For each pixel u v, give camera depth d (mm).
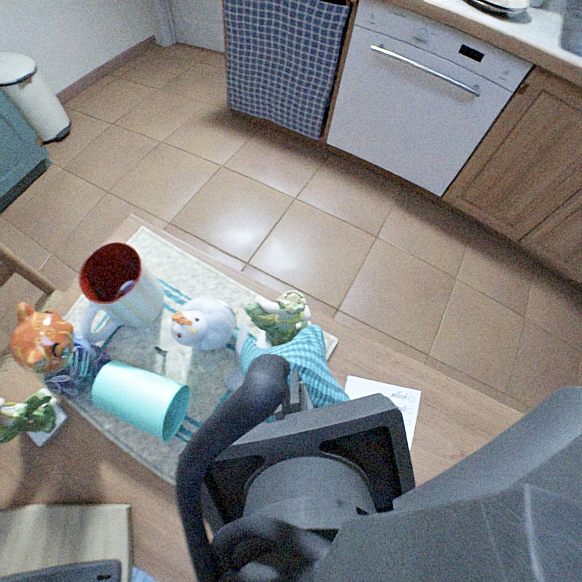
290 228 1417
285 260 1353
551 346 1332
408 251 1438
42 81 1275
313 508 92
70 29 1443
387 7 834
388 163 1443
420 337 1282
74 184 1404
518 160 1076
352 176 1579
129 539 310
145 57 1911
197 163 1516
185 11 1764
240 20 1080
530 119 920
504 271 1464
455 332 1307
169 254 477
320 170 1572
